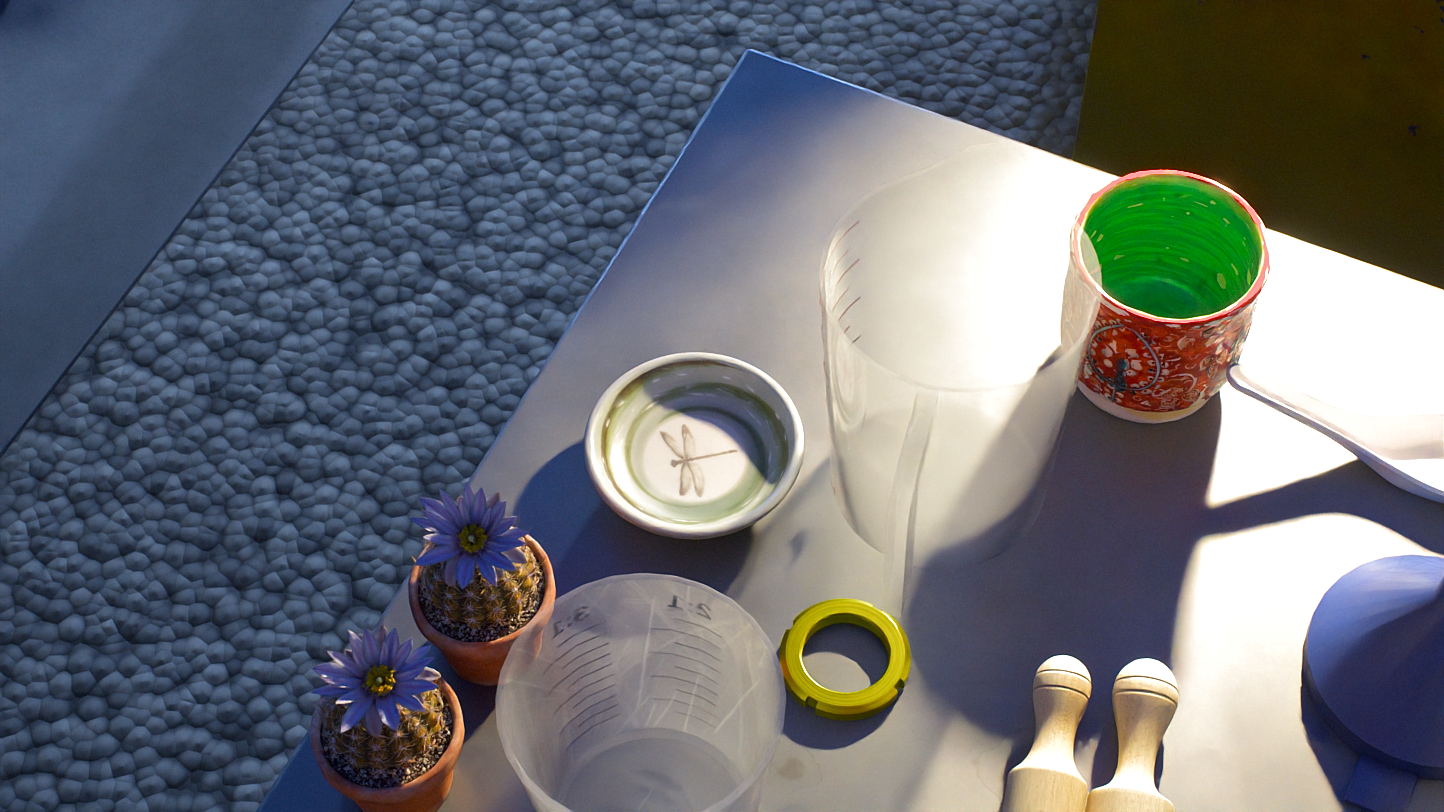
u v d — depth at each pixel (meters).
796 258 1.124
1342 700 0.970
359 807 0.971
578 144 2.316
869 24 2.396
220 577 2.052
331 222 2.268
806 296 1.111
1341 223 1.636
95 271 2.239
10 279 2.236
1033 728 0.984
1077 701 0.966
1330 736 0.980
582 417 1.076
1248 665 0.999
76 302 2.219
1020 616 1.014
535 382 1.087
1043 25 2.391
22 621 2.031
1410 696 0.953
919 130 1.166
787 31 2.393
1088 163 1.707
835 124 1.170
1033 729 0.984
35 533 2.080
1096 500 1.046
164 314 2.211
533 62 2.377
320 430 2.135
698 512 1.035
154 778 1.947
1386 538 1.032
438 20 2.411
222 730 1.970
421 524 0.929
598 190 2.283
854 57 2.372
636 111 2.338
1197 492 1.047
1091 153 1.697
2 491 2.105
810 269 1.120
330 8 2.422
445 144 2.319
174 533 2.077
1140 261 1.082
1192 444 1.061
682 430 1.060
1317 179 1.613
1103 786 0.948
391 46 2.393
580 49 2.385
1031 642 1.007
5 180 2.304
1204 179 1.034
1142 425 1.067
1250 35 1.538
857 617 1.007
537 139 2.320
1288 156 1.609
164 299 2.220
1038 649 1.005
